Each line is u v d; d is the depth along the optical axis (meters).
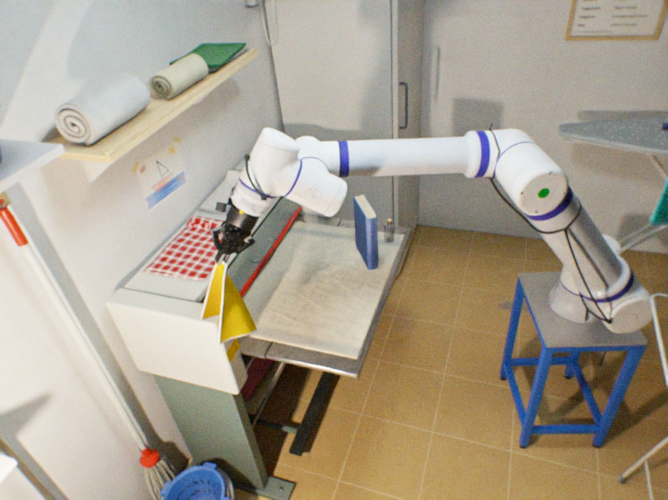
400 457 2.166
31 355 1.387
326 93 2.450
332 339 1.615
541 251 3.160
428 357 2.578
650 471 2.032
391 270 1.862
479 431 2.230
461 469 2.102
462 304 2.855
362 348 1.578
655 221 0.670
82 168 1.456
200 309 1.493
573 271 1.484
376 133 2.493
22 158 1.023
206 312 1.373
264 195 1.192
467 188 3.204
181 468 2.200
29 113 1.281
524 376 2.437
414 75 2.638
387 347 2.654
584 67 2.571
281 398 2.459
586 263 1.428
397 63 2.251
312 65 2.386
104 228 1.574
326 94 2.453
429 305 2.872
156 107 1.469
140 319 1.545
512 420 2.259
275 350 1.602
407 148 1.346
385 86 2.331
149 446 1.957
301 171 1.194
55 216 1.397
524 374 2.446
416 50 2.596
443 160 1.358
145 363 1.708
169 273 1.644
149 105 1.487
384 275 1.840
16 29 1.221
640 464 1.904
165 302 1.532
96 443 1.677
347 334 1.628
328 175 1.238
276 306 1.759
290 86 2.491
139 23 1.597
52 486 1.526
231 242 1.263
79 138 1.280
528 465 2.091
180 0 1.767
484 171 1.378
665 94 2.529
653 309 1.403
